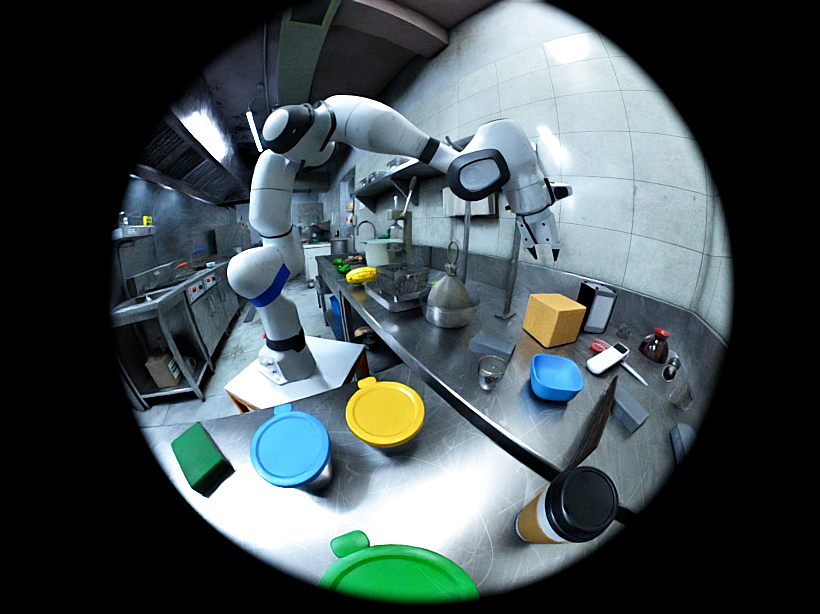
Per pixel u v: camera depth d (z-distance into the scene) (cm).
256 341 160.2
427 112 105.1
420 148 35.3
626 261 43.2
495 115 69.1
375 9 32.8
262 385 40.1
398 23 46.9
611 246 47.1
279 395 38.6
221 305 145.4
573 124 43.5
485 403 26.9
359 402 20.2
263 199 30.3
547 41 28.4
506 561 5.0
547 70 38.4
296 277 425.1
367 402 20.4
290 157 28.4
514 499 11.8
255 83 75.6
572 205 56.1
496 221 87.2
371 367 82.4
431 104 99.9
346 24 41.2
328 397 26.5
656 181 26.4
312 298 293.8
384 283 69.0
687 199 18.1
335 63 89.4
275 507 8.3
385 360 88.2
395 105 133.7
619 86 20.1
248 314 216.5
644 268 37.6
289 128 21.6
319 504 10.6
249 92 83.4
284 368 42.7
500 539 7.6
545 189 26.3
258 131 160.8
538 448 17.6
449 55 71.7
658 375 21.7
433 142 34.2
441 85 87.4
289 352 43.7
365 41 69.3
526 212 30.8
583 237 55.6
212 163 128.3
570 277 60.7
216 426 14.1
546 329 40.9
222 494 6.2
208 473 6.8
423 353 40.5
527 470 15.0
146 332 51.6
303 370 47.0
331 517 9.6
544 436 19.2
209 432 12.6
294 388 42.3
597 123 35.7
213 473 7.4
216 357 119.2
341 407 25.0
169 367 55.6
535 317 45.4
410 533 9.2
